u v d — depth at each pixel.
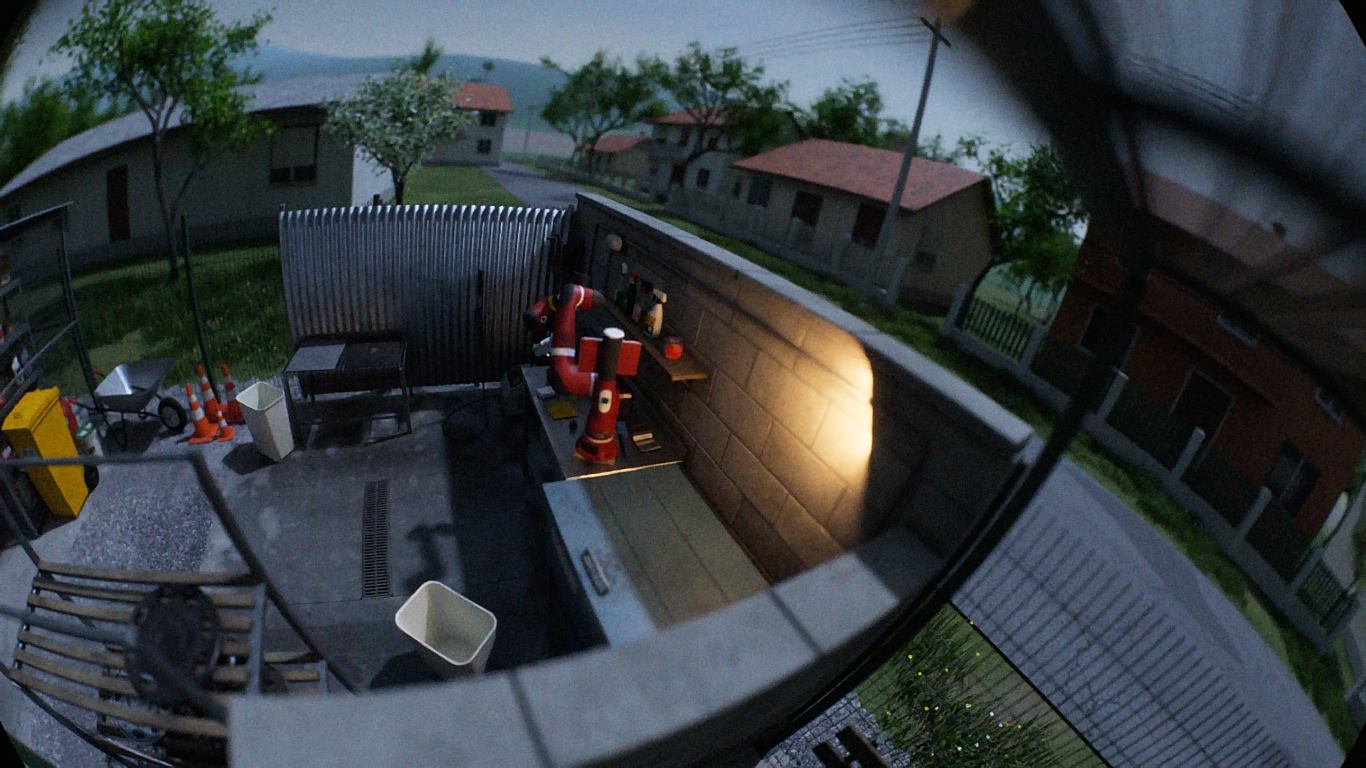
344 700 0.415
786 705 1.249
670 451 2.181
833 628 0.777
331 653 1.410
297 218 2.249
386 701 0.448
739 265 1.772
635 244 2.492
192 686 0.273
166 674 0.221
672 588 1.404
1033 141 0.133
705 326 1.959
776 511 1.620
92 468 1.073
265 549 1.696
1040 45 0.060
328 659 0.966
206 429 2.108
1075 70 0.072
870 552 0.997
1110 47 0.090
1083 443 6.172
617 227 2.744
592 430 1.932
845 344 1.283
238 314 3.728
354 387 3.147
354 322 2.899
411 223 2.788
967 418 0.937
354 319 2.888
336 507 2.192
